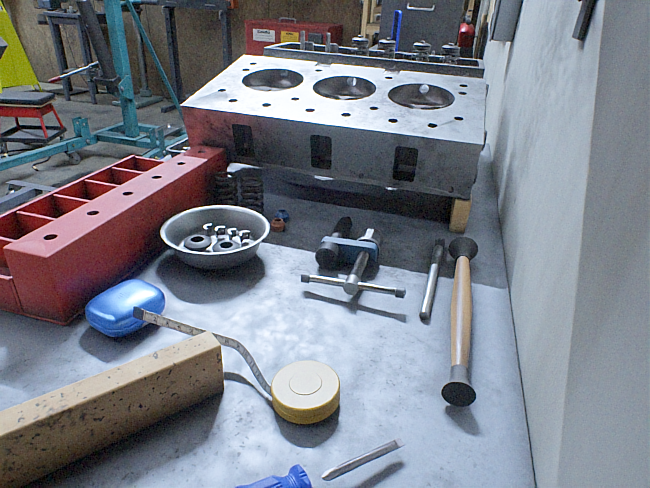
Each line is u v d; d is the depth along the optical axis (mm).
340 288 458
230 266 461
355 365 364
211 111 582
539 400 313
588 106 326
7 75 4715
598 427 217
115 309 366
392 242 550
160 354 300
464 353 356
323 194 667
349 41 4320
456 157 528
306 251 519
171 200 503
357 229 575
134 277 454
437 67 743
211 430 303
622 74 271
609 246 243
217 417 313
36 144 3489
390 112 572
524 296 410
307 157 586
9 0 5090
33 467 261
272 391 317
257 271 476
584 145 319
